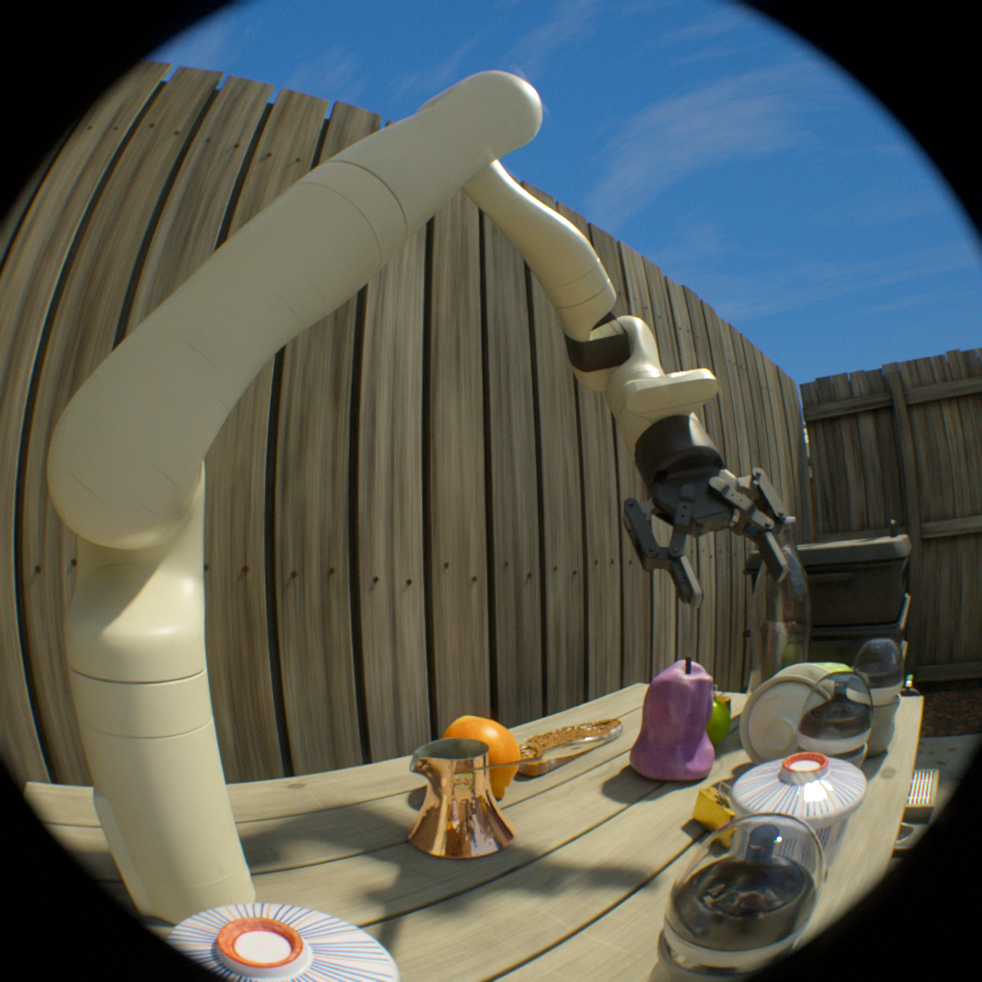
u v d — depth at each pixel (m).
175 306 0.211
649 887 0.243
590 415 0.972
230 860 0.204
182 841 0.180
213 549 0.515
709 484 0.398
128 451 0.190
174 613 0.229
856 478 1.930
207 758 0.216
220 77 0.512
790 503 1.812
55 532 0.388
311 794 0.402
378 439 0.671
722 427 1.394
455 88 0.339
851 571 0.871
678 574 0.361
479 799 0.334
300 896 0.231
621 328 0.540
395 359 0.700
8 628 0.326
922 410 1.636
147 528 0.202
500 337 0.837
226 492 0.533
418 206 0.301
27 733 0.311
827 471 2.060
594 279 0.482
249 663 0.523
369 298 0.681
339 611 0.607
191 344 0.211
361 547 0.638
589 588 0.912
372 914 0.223
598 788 0.424
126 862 0.160
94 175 0.398
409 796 0.419
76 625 0.184
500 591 0.776
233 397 0.230
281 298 0.241
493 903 0.244
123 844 0.164
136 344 0.199
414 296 0.732
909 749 0.315
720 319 1.535
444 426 0.743
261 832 0.311
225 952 0.090
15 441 0.356
